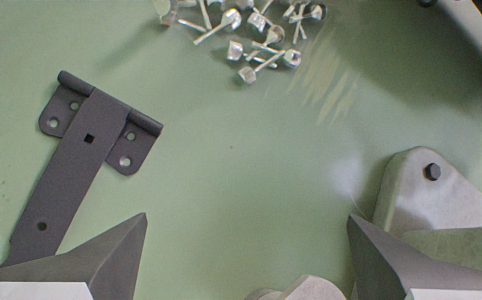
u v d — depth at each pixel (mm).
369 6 225
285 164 223
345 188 238
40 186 178
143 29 186
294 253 234
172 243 210
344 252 245
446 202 241
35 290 87
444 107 256
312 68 219
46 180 179
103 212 196
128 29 183
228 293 224
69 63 177
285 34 210
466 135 267
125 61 186
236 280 225
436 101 253
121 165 193
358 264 123
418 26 239
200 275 218
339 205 239
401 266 93
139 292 209
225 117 208
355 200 242
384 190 238
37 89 175
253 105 212
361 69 230
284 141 221
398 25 234
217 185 213
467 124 266
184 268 214
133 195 200
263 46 195
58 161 178
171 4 166
